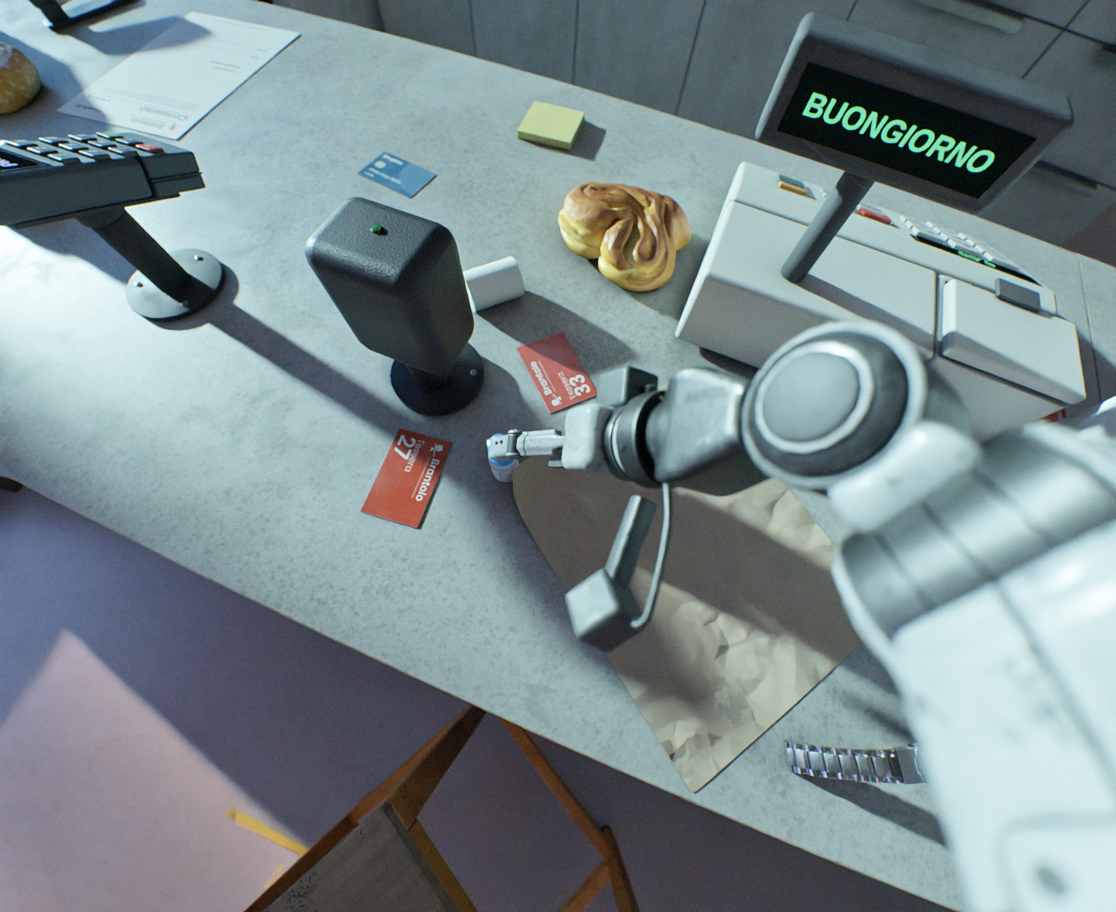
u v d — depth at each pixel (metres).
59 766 0.842
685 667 0.323
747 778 0.298
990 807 0.057
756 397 0.125
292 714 0.913
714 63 1.254
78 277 0.423
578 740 0.300
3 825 0.796
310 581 0.329
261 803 0.849
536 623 0.328
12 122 0.511
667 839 0.873
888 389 0.095
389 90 0.572
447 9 1.380
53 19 0.587
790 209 0.388
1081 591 0.061
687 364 0.429
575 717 0.306
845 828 0.290
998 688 0.064
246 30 0.612
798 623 0.340
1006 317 0.338
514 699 0.308
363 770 0.884
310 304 0.427
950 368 0.336
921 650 0.076
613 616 0.159
